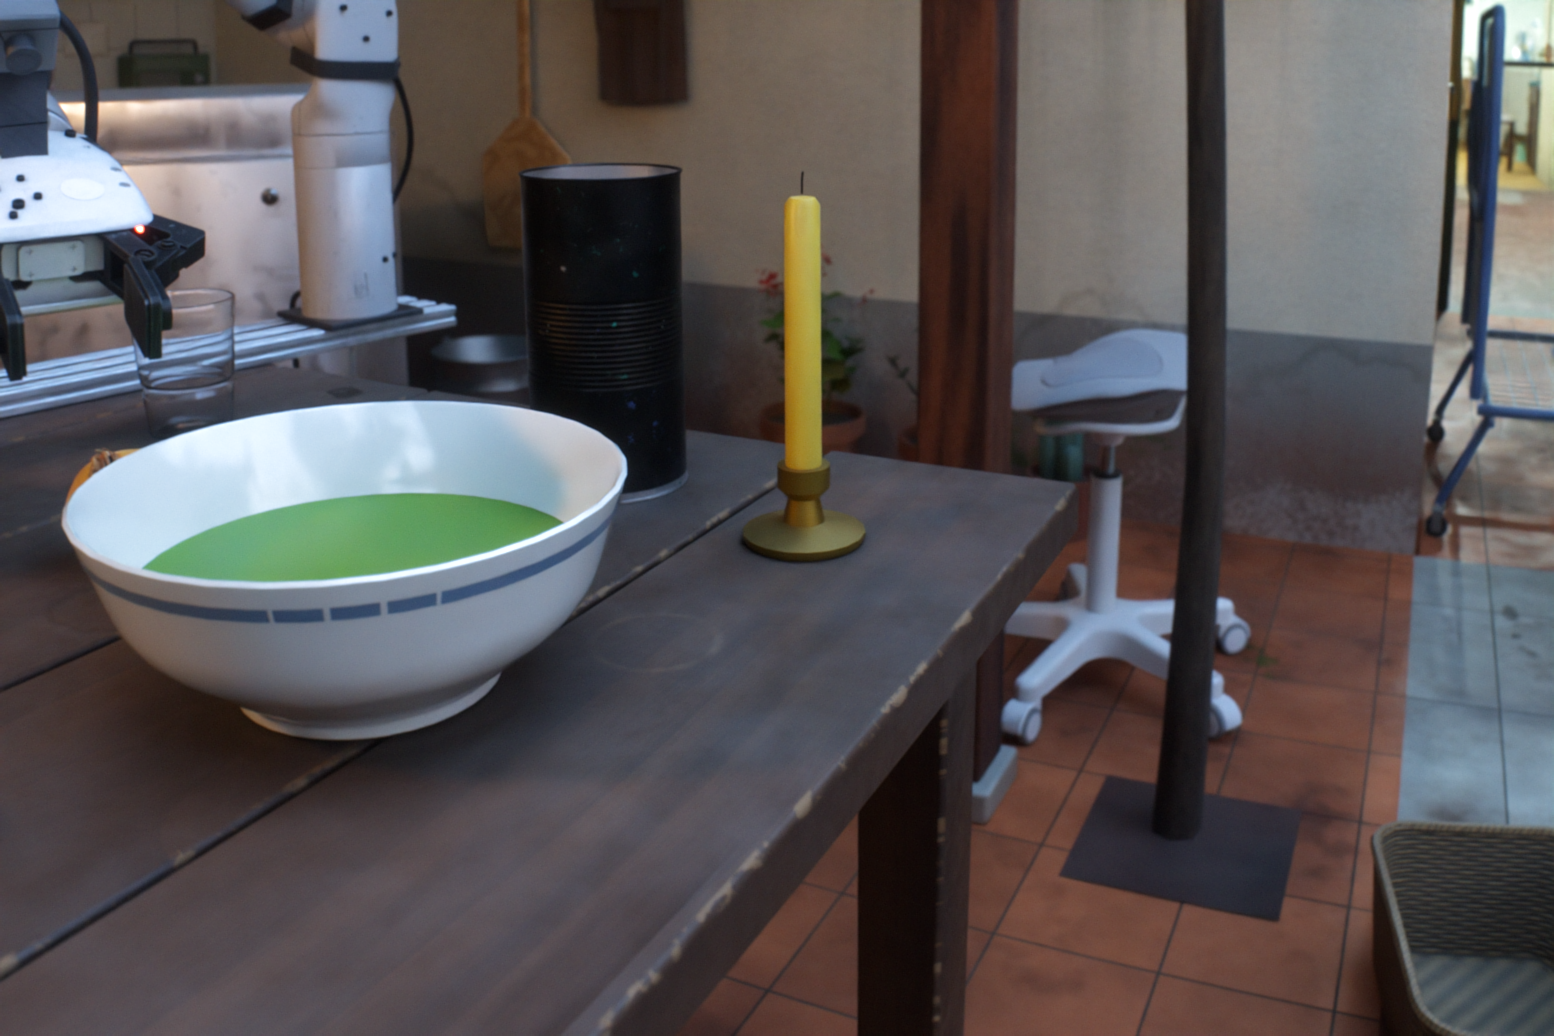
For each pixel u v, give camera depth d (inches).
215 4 150.41
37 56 22.65
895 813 31.40
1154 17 105.78
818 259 27.97
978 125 62.88
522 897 16.21
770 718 21.13
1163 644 79.13
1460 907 54.32
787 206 27.74
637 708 21.38
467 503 25.34
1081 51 108.68
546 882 16.56
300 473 25.07
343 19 45.19
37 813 17.27
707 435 36.81
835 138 119.02
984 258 63.67
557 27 129.96
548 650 23.43
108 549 20.51
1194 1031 51.21
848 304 120.74
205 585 16.92
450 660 18.61
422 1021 13.80
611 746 20.14
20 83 23.23
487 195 132.99
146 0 141.58
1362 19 99.06
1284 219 103.66
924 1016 31.93
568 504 24.37
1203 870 62.50
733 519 30.28
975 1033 51.57
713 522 30.29
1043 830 66.62
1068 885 61.80
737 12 121.40
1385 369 101.85
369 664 17.91
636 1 122.52
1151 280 108.85
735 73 122.34
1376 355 102.01
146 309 20.95
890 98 116.30
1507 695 78.94
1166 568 101.61
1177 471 110.06
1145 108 107.12
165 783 18.35
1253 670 84.09
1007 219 65.32
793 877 18.30
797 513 28.58
